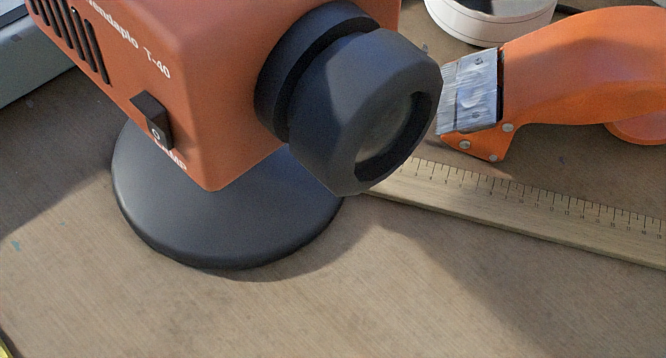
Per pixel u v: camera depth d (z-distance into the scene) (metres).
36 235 0.483
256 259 0.476
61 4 0.364
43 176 0.505
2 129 0.521
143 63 0.335
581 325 0.483
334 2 0.344
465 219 0.515
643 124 0.562
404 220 0.511
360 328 0.470
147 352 0.451
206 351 0.455
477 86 0.527
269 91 0.338
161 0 0.313
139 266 0.478
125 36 0.330
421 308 0.480
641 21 0.489
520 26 0.575
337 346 0.463
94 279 0.472
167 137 0.358
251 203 0.486
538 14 0.574
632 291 0.499
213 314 0.467
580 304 0.491
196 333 0.460
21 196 0.496
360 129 0.322
